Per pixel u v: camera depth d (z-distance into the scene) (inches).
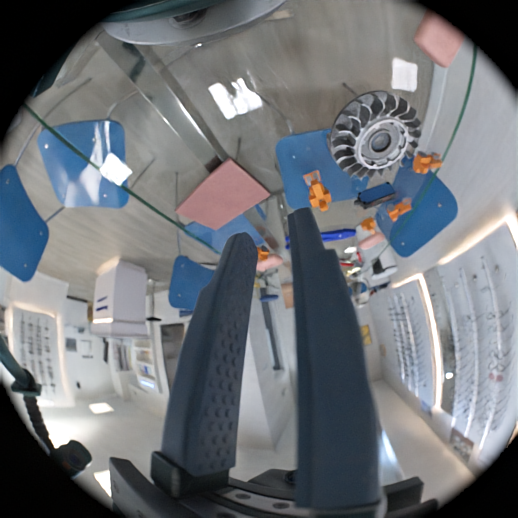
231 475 38.26
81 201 14.00
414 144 6.08
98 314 56.57
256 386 80.24
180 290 27.91
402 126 4.89
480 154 11.43
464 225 24.87
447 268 33.01
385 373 107.12
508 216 9.32
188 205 9.69
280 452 60.53
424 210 15.44
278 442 69.79
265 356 102.24
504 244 10.97
